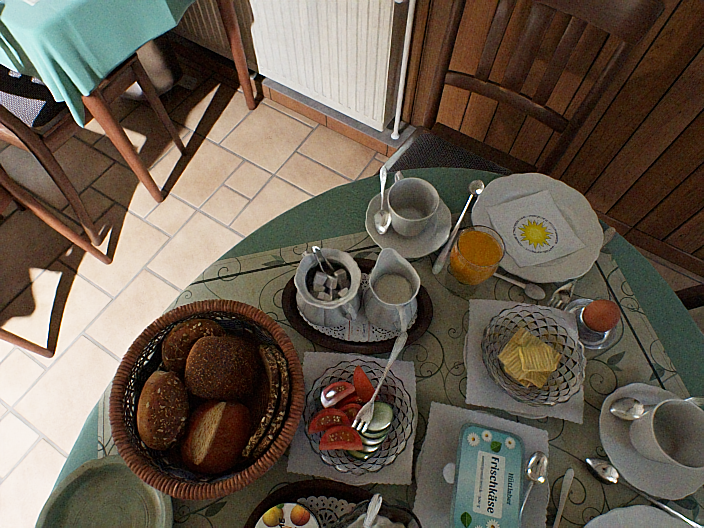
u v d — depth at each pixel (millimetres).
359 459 550
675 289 1526
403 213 748
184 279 1526
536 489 559
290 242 738
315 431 553
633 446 595
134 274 1533
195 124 1841
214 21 1708
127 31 1147
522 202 767
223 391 566
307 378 614
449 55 1073
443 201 777
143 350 579
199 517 558
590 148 1396
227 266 716
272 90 1848
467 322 677
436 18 1341
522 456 579
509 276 712
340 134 1824
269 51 1667
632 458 586
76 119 1120
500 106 1458
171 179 1715
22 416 1324
